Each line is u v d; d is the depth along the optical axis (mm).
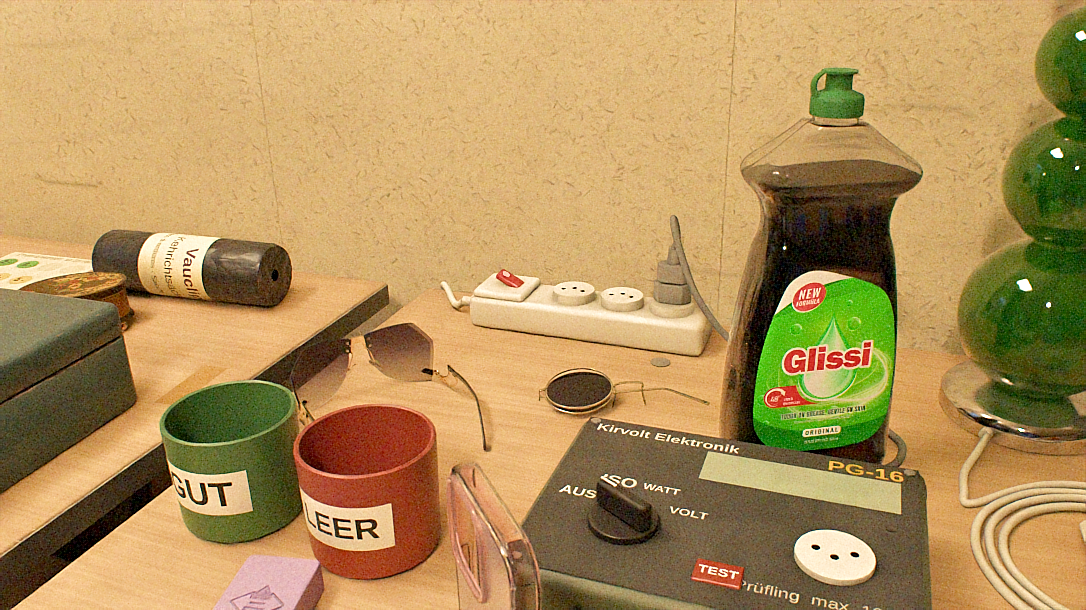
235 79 994
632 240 895
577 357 779
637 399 706
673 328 769
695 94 818
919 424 660
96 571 520
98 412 671
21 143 1154
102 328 666
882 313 544
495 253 958
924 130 759
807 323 538
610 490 458
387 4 894
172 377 757
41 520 567
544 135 887
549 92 868
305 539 546
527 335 824
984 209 765
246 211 1060
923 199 781
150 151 1079
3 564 538
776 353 543
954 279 797
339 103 958
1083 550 519
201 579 512
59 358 629
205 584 508
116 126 1084
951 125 750
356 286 951
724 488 490
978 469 602
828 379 556
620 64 833
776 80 788
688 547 443
